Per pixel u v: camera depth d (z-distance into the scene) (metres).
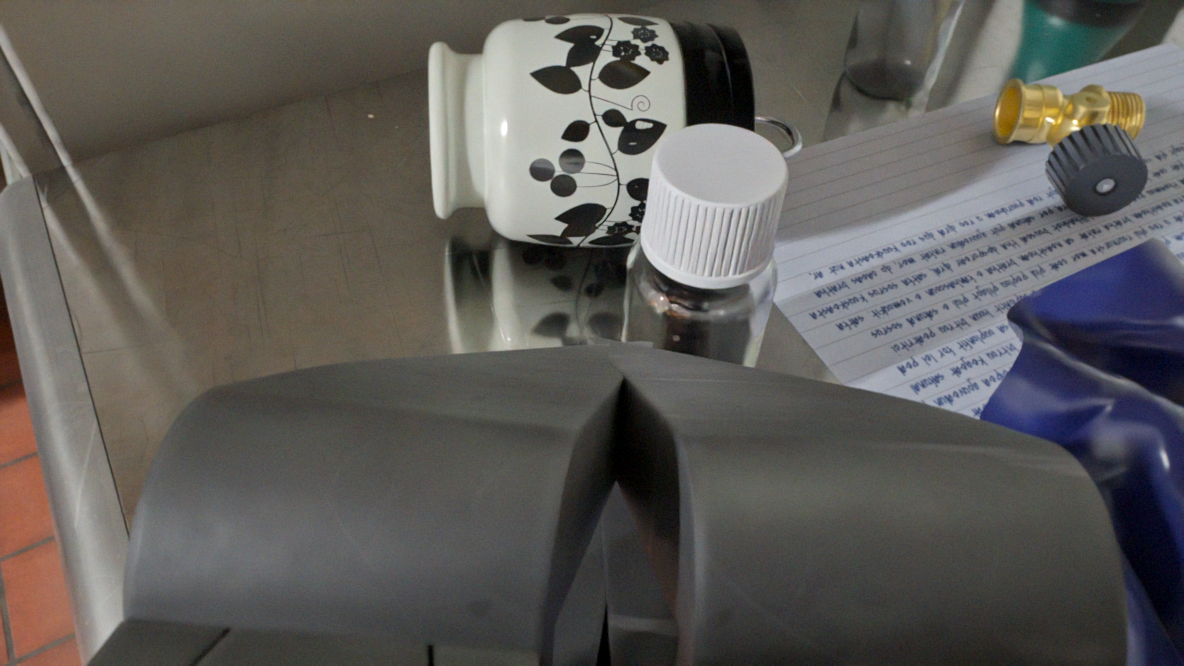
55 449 0.241
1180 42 0.406
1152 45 0.404
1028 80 0.379
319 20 0.349
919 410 0.054
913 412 0.053
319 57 0.360
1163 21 0.419
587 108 0.241
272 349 0.262
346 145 0.330
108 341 0.261
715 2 0.415
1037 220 0.315
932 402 0.257
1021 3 0.426
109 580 0.213
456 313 0.274
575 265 0.291
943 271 0.295
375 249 0.292
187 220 0.299
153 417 0.243
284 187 0.312
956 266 0.297
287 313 0.272
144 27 0.316
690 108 0.247
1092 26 0.413
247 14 0.332
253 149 0.326
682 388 0.061
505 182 0.248
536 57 0.243
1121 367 0.198
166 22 0.319
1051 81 0.379
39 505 1.215
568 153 0.243
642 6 0.432
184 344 0.262
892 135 0.347
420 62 0.387
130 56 0.320
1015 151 0.343
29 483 1.237
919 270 0.295
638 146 0.244
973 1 0.426
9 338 1.414
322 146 0.329
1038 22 0.414
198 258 0.286
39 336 0.265
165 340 0.262
